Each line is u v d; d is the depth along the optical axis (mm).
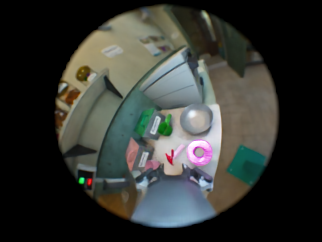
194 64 197
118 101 388
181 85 305
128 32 293
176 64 204
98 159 222
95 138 242
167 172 220
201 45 2017
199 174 72
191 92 326
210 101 355
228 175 341
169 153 274
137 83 509
